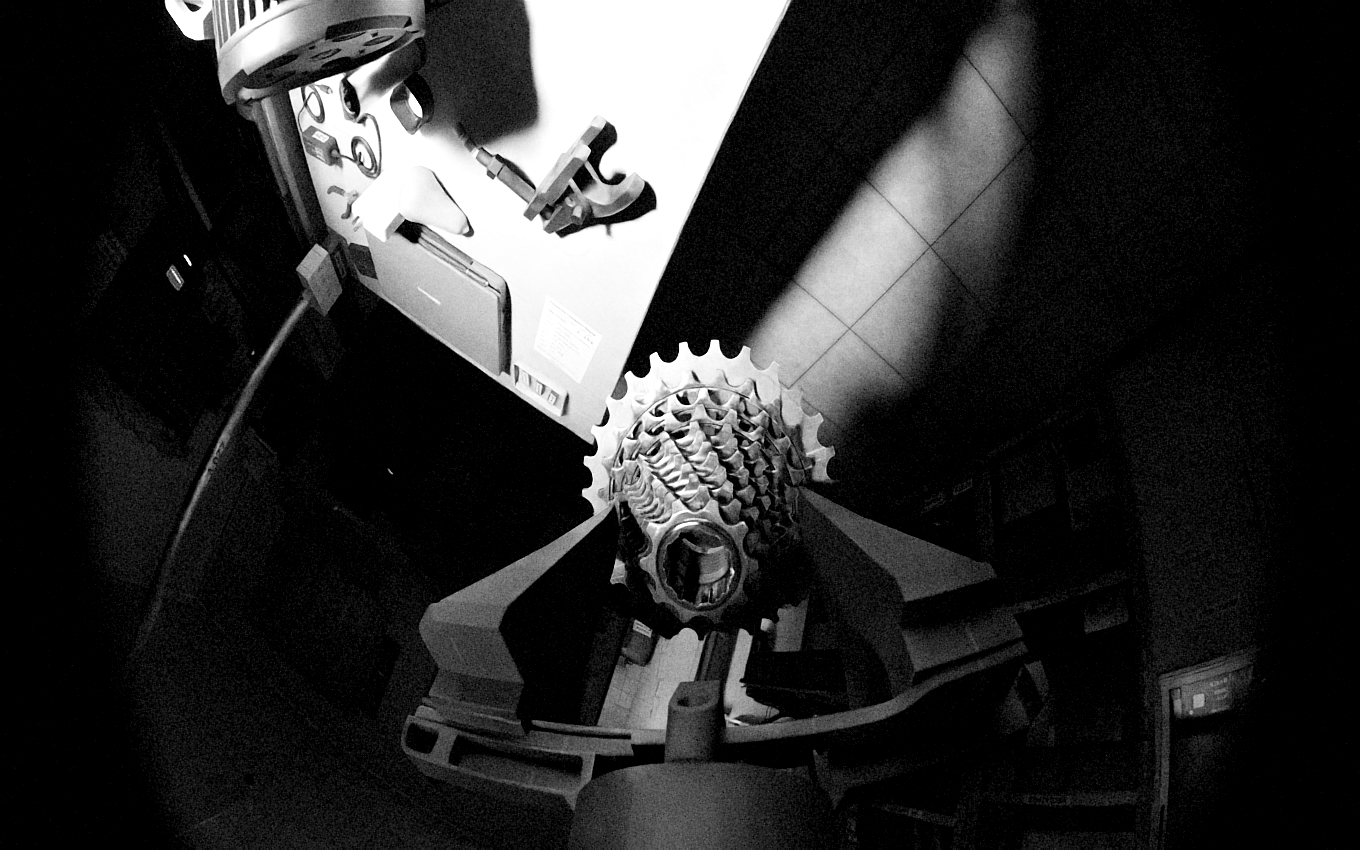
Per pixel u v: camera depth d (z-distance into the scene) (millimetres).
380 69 299
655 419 159
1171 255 613
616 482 167
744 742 71
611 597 1470
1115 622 681
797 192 1108
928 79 744
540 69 346
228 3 96
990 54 630
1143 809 371
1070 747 848
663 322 1705
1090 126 588
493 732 86
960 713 69
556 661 107
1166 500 604
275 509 2357
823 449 160
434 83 379
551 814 2574
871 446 1772
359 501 2678
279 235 681
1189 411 578
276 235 687
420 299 682
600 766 84
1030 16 522
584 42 317
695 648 3824
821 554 127
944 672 66
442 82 377
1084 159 646
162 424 1217
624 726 5357
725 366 159
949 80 721
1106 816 601
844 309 1332
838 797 67
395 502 2777
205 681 1255
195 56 284
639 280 519
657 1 275
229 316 1713
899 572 81
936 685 65
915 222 1016
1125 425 796
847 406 1655
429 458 3074
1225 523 409
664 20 286
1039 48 555
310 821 1216
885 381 1478
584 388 756
